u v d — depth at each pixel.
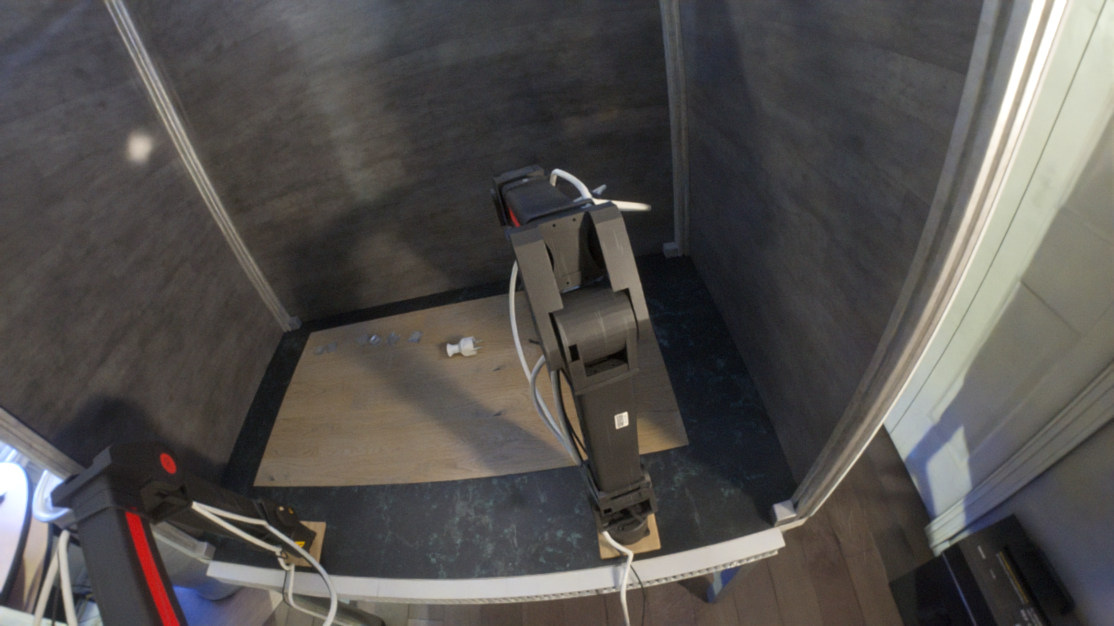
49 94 0.383
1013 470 0.648
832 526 1.099
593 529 0.583
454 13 0.648
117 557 0.204
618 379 0.360
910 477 1.123
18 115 0.339
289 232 0.914
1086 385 0.488
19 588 0.604
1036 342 0.613
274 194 0.842
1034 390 0.622
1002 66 0.131
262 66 0.646
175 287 0.691
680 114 0.792
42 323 0.386
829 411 0.456
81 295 0.460
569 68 0.741
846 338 0.403
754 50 0.447
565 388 0.789
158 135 0.636
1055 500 0.531
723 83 0.574
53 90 0.389
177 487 0.314
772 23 0.383
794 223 0.480
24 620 0.306
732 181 0.652
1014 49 0.121
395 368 0.900
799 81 0.376
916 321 0.254
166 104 0.627
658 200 0.950
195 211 0.762
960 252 0.212
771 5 0.370
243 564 0.576
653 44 0.712
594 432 0.401
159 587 0.221
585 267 0.348
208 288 0.796
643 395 0.746
